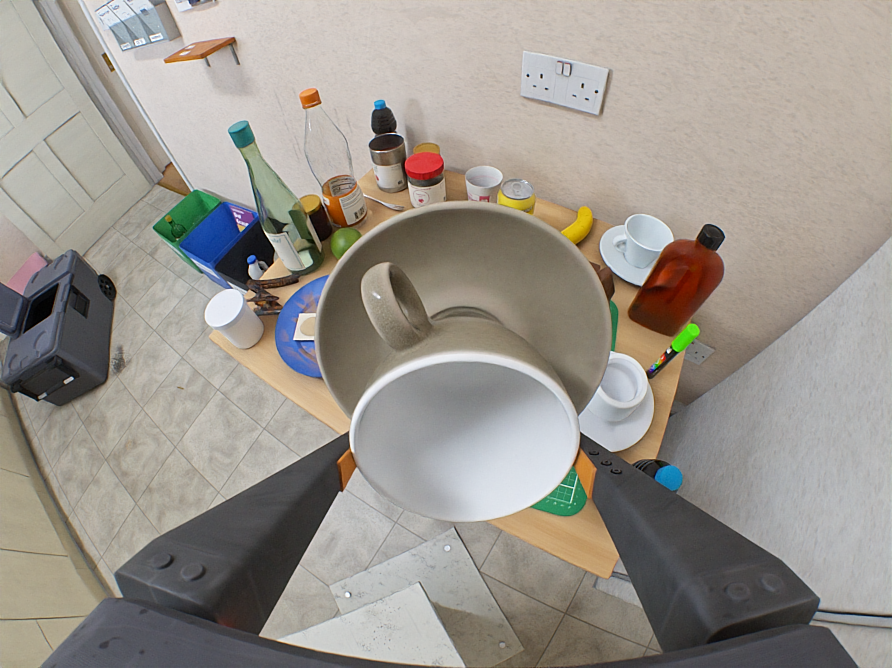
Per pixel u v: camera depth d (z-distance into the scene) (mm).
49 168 1552
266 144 1120
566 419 120
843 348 380
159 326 1586
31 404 1394
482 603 929
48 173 1566
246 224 1654
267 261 1645
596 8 401
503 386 175
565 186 701
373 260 166
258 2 640
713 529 62
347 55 684
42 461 1220
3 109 1136
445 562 1004
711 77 388
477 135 712
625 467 100
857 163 325
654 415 479
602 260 633
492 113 650
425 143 723
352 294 174
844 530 252
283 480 93
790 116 353
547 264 164
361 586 975
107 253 1969
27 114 1286
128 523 1086
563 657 822
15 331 1165
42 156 1479
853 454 291
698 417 830
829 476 318
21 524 784
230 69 880
